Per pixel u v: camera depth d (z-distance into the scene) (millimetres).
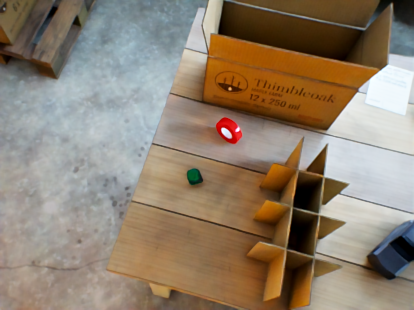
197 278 817
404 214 923
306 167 952
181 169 919
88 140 1894
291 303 789
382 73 1092
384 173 964
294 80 854
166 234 850
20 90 1974
